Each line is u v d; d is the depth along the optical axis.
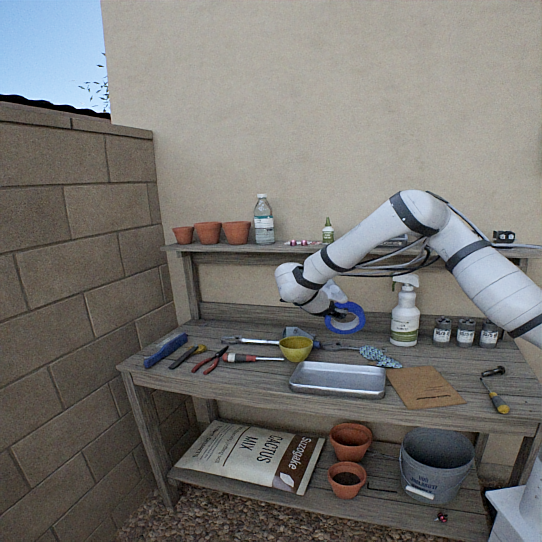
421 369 1.015
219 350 1.227
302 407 0.960
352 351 1.177
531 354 1.191
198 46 1.210
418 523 1.025
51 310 1.010
